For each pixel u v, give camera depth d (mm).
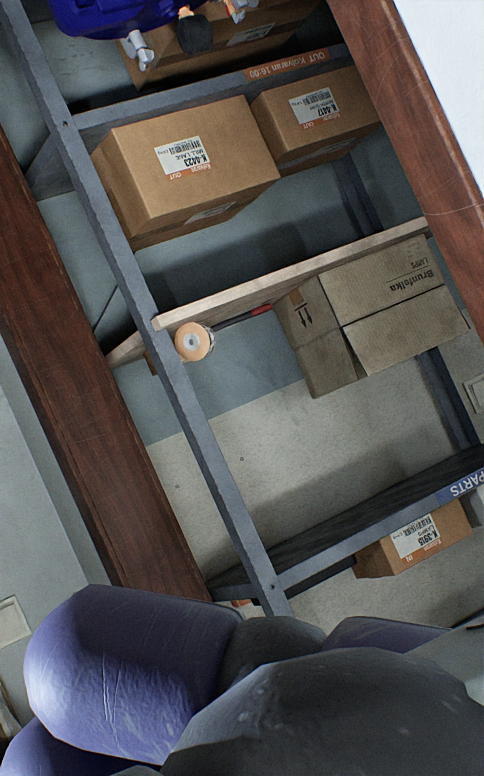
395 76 913
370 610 2449
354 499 2490
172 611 94
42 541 2191
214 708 54
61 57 2426
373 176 2695
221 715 52
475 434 2597
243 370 2446
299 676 52
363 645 88
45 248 2064
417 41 894
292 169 2416
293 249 2562
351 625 92
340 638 90
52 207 2345
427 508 2097
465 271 927
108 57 2472
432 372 2619
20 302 2023
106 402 2049
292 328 2336
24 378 2036
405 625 93
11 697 2106
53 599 2176
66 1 1745
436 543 2187
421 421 2605
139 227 2082
